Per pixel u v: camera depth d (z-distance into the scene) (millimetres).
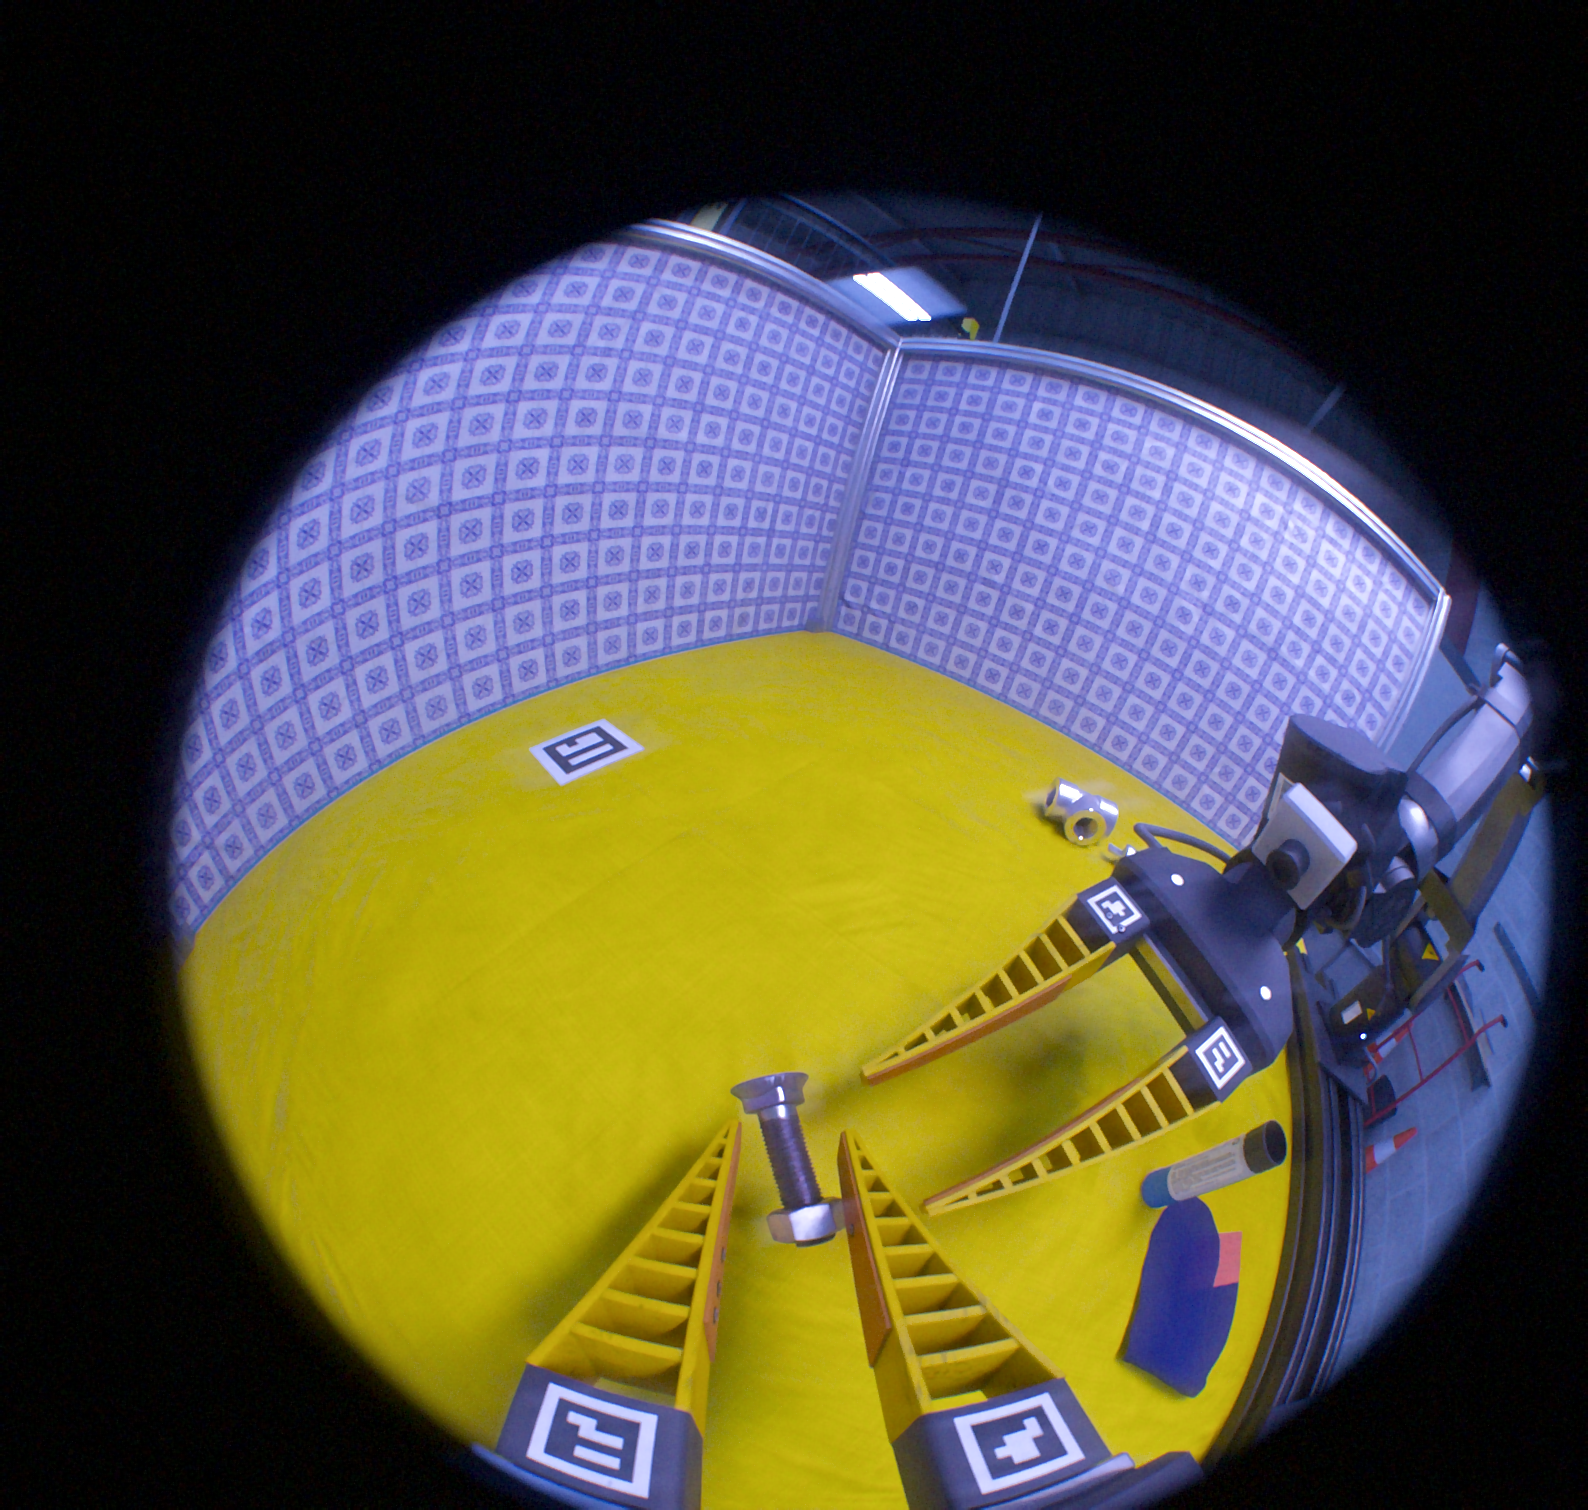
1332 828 92
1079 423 359
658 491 367
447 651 280
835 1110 197
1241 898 134
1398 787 88
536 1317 80
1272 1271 119
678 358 216
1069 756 620
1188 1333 99
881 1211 95
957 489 538
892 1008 248
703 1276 57
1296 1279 95
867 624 781
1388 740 299
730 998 228
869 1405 88
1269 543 306
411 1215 81
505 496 219
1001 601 625
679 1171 157
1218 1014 125
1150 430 304
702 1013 218
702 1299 51
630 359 180
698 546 481
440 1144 116
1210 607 433
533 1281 93
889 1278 64
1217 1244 144
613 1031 196
